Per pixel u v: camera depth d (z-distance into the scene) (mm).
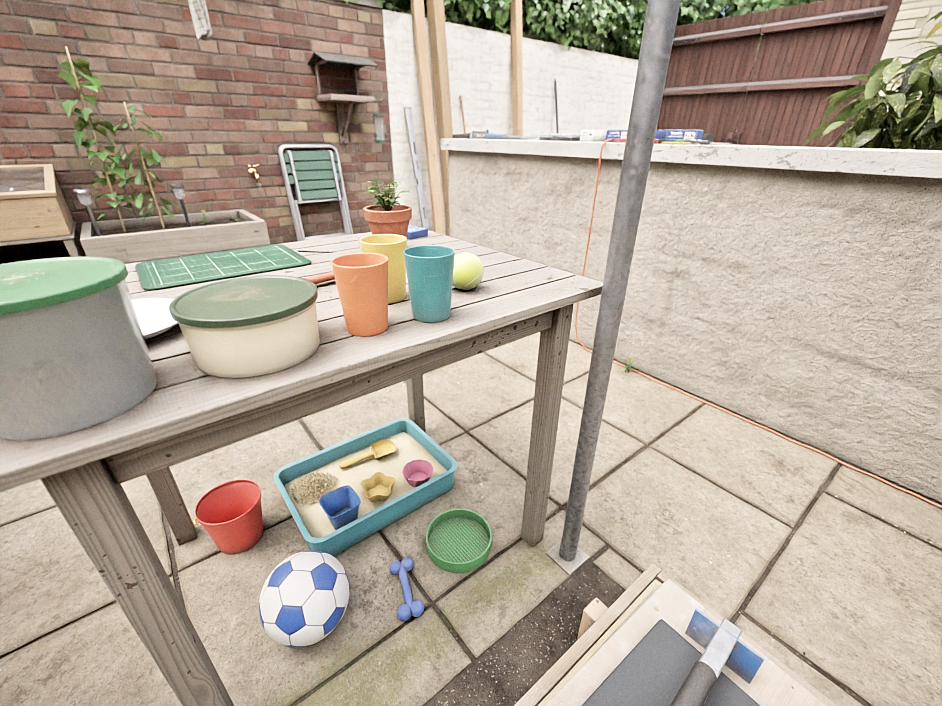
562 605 986
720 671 655
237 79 2853
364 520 1087
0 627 917
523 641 914
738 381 1640
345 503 1167
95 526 435
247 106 2944
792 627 941
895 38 3830
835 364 1382
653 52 580
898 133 2186
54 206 2164
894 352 1259
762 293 1488
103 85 2475
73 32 2327
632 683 685
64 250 2633
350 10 3116
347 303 558
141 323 597
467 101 3985
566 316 822
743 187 1441
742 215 1469
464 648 900
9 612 946
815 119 4471
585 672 716
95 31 2377
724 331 1627
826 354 1394
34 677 833
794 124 4612
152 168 2752
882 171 1148
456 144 2484
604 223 1900
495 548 1113
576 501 978
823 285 1347
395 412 1652
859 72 4119
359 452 1385
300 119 3175
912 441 1282
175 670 560
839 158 1209
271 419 527
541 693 717
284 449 1453
